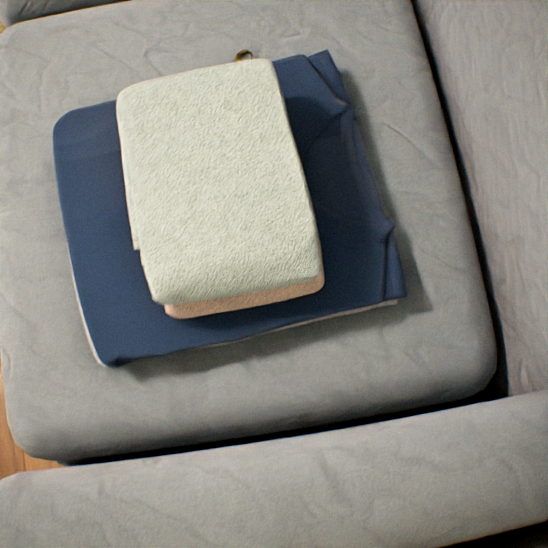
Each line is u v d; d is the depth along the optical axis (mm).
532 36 597
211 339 723
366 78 839
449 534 606
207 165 680
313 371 757
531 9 586
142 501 602
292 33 852
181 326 725
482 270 847
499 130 721
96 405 746
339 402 760
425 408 892
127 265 741
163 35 850
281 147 686
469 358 763
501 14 654
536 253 677
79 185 760
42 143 815
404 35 858
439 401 790
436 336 767
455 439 621
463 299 777
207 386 752
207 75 703
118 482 613
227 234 666
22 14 898
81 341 761
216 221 668
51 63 841
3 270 788
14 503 602
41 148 814
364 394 761
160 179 676
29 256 783
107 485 612
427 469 608
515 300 751
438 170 815
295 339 765
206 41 848
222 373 755
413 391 764
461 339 766
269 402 754
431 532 604
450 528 605
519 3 607
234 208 671
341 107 795
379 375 758
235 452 641
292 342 764
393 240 761
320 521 597
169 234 664
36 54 844
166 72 838
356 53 847
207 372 755
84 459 872
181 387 751
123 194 760
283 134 689
